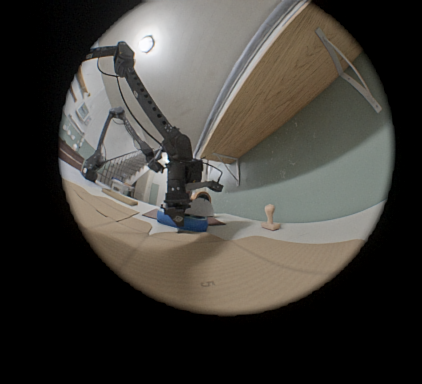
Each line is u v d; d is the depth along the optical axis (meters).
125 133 2.190
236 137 0.445
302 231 0.115
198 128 2.124
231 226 0.249
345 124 0.128
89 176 0.159
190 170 0.269
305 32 0.066
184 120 1.898
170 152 0.282
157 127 0.245
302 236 0.095
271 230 0.174
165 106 1.544
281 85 0.218
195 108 1.644
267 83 0.220
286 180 0.289
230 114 0.330
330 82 0.151
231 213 0.533
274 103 0.276
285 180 0.293
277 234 0.141
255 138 0.447
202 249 0.093
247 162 0.540
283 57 0.147
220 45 0.757
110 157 1.535
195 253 0.078
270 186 0.347
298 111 0.287
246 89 0.245
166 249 0.068
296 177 0.257
